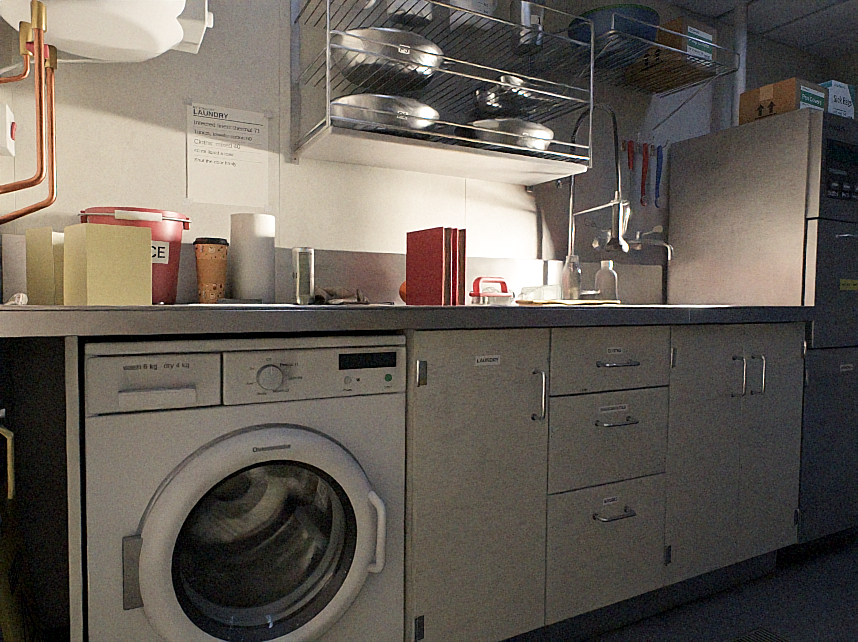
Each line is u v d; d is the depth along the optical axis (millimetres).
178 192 1522
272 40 1617
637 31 1861
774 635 1596
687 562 1660
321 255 1697
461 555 1293
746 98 2134
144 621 1023
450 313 1222
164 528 988
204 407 1061
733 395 1714
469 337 1277
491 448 1318
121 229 1047
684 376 1617
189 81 1522
